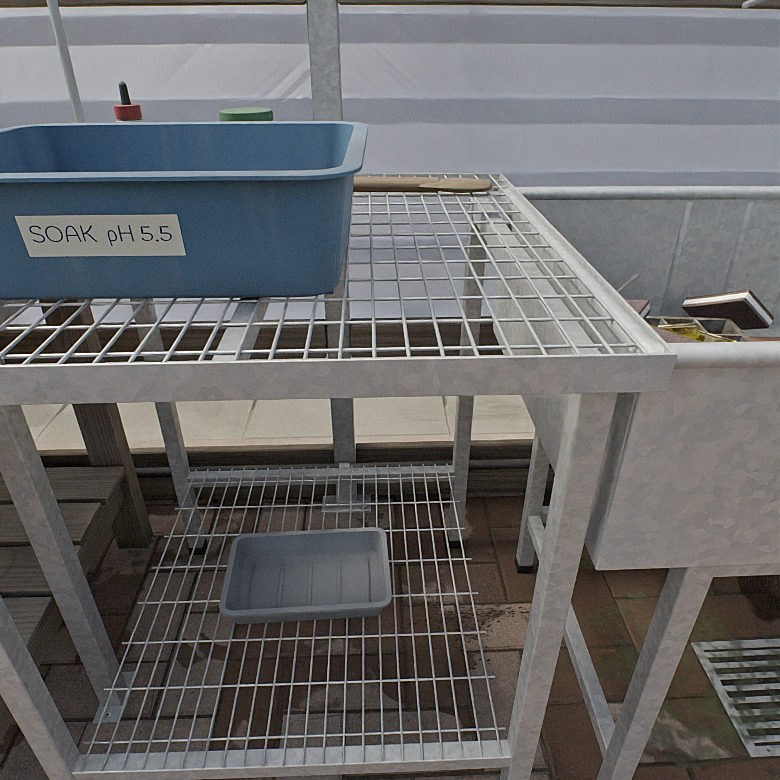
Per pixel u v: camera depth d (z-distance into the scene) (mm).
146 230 484
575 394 493
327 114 1038
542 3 954
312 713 1033
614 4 958
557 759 962
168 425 1164
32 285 513
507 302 920
